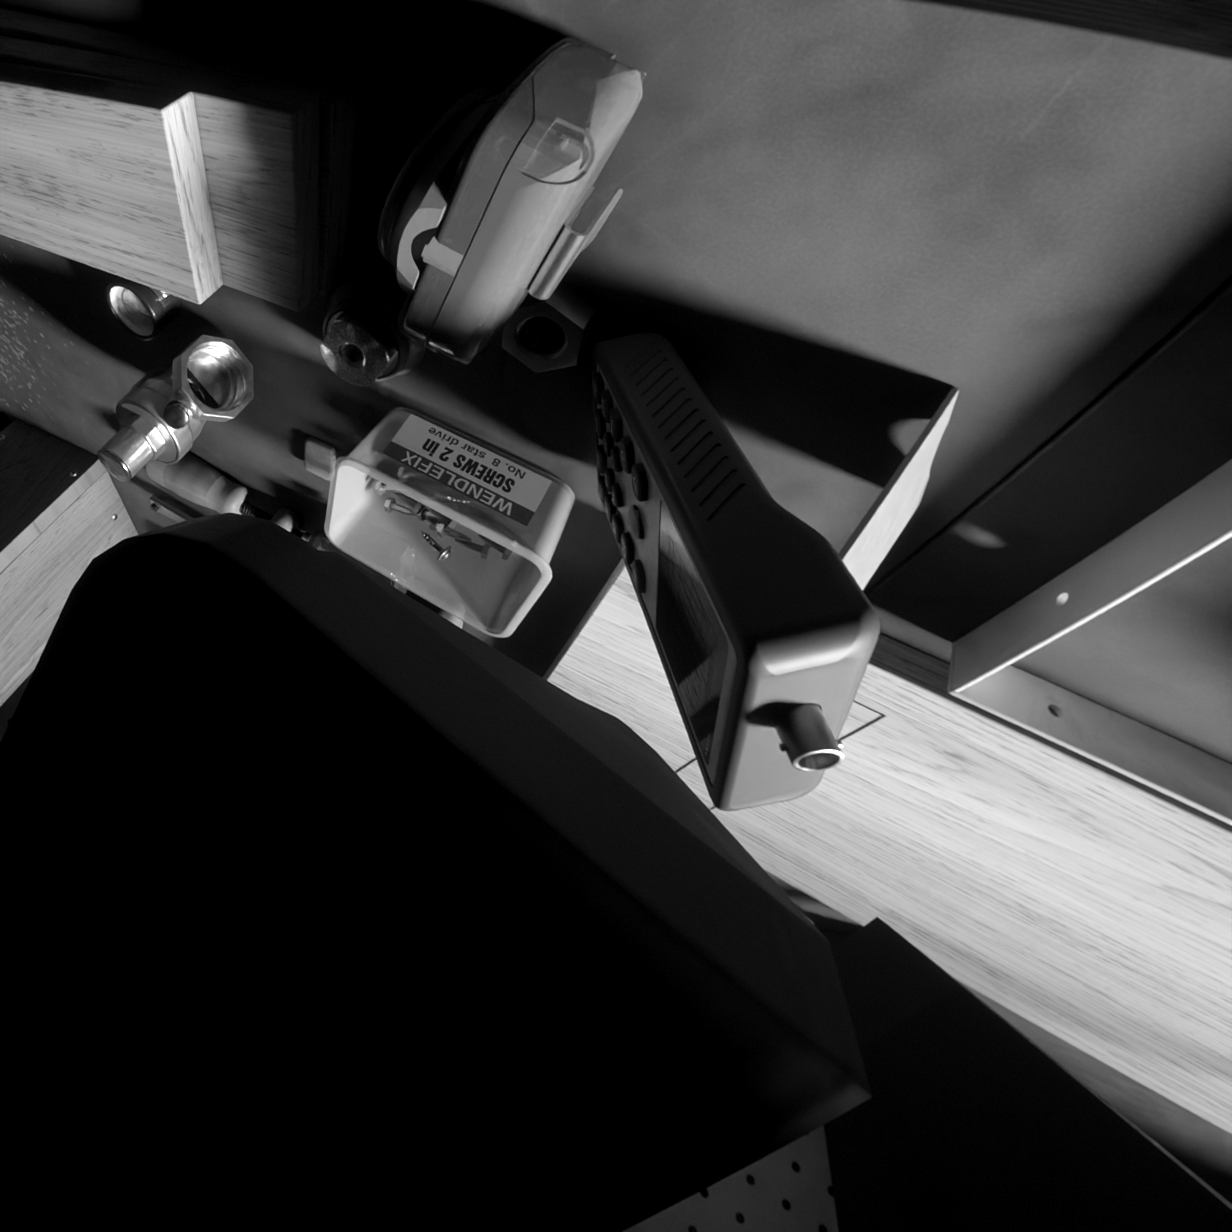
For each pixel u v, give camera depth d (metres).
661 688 0.359
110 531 0.726
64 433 0.695
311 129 0.252
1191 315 0.157
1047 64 0.146
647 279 0.240
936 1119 0.054
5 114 0.306
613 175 0.223
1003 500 0.213
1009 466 0.205
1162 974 0.271
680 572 0.196
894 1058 0.061
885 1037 0.063
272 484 0.506
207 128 0.266
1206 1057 0.285
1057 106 0.149
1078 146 0.151
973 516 0.222
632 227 0.231
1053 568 0.216
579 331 0.252
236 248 0.303
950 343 0.195
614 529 0.272
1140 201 0.150
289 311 0.367
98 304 0.482
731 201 0.207
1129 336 0.167
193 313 0.421
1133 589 0.183
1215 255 0.146
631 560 0.258
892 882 0.348
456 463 0.328
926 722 0.267
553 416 0.307
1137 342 0.166
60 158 0.304
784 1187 0.444
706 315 0.235
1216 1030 0.271
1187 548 0.170
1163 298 0.158
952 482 0.220
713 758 0.194
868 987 0.069
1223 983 0.253
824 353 0.219
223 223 0.297
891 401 0.216
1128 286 0.161
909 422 0.216
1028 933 0.309
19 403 0.715
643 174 0.217
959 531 0.228
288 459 0.469
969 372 0.196
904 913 0.359
